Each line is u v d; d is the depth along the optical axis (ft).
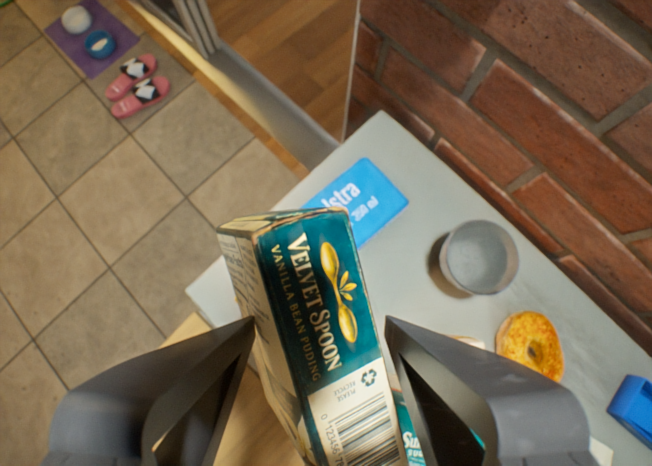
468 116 1.355
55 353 4.008
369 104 1.863
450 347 0.319
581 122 0.993
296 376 0.367
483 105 1.246
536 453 0.202
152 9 5.076
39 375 3.944
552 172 1.215
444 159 1.700
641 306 1.316
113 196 4.490
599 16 0.755
